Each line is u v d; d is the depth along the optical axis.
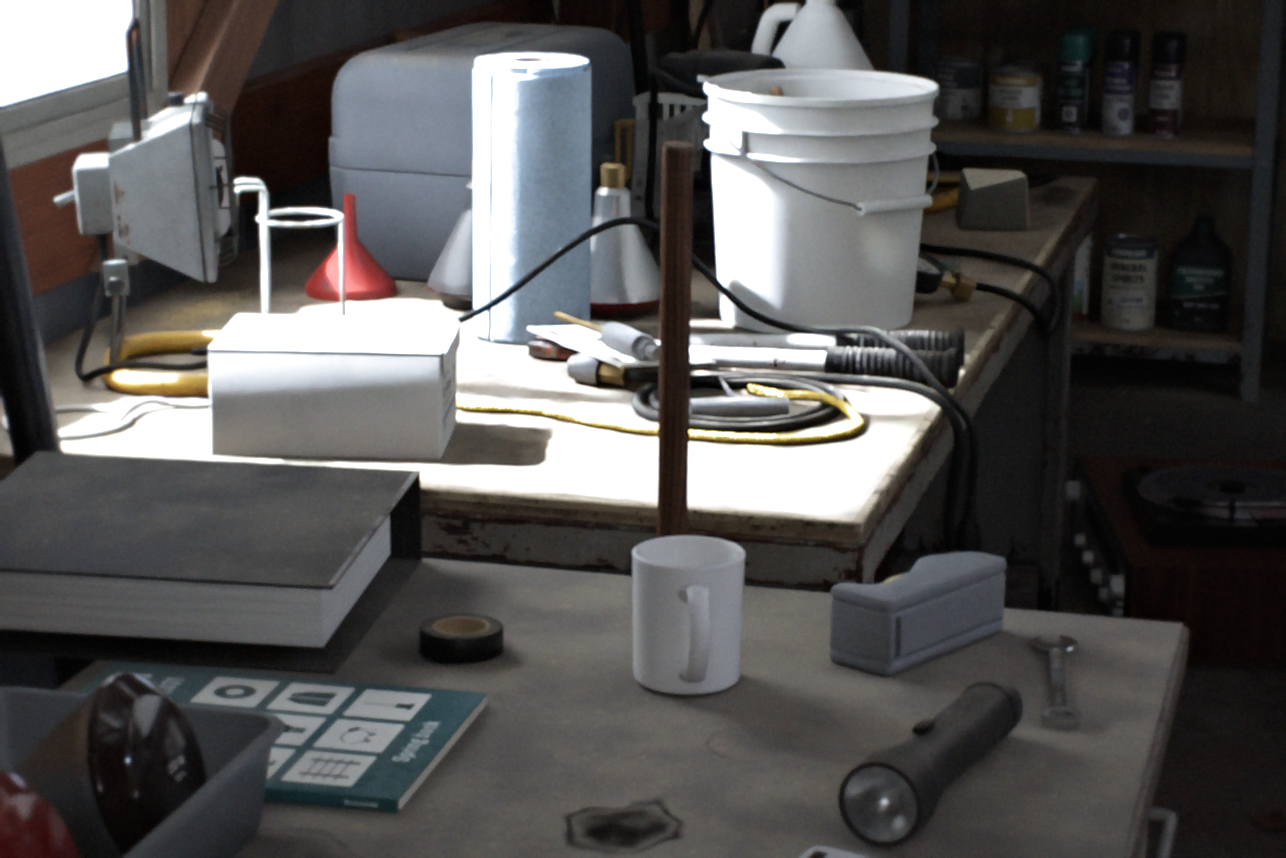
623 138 3.550
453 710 1.996
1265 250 5.887
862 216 3.000
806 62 3.609
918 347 2.903
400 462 2.527
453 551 2.453
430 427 2.530
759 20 3.870
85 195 2.756
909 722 2.010
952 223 3.708
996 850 1.788
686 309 2.272
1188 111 6.283
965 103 6.151
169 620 2.111
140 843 1.600
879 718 2.017
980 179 3.663
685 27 4.567
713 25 5.579
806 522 2.371
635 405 2.704
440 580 2.319
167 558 2.133
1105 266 6.068
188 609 2.106
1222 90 6.255
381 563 2.269
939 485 4.144
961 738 1.875
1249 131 6.061
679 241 2.252
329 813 1.835
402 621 2.215
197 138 2.697
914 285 3.100
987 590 2.179
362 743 1.932
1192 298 6.029
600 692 2.063
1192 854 3.622
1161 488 4.545
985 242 3.581
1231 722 4.093
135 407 2.676
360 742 1.933
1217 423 5.787
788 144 2.977
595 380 2.802
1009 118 6.003
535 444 2.593
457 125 3.235
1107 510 4.583
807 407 2.739
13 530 2.193
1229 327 6.096
